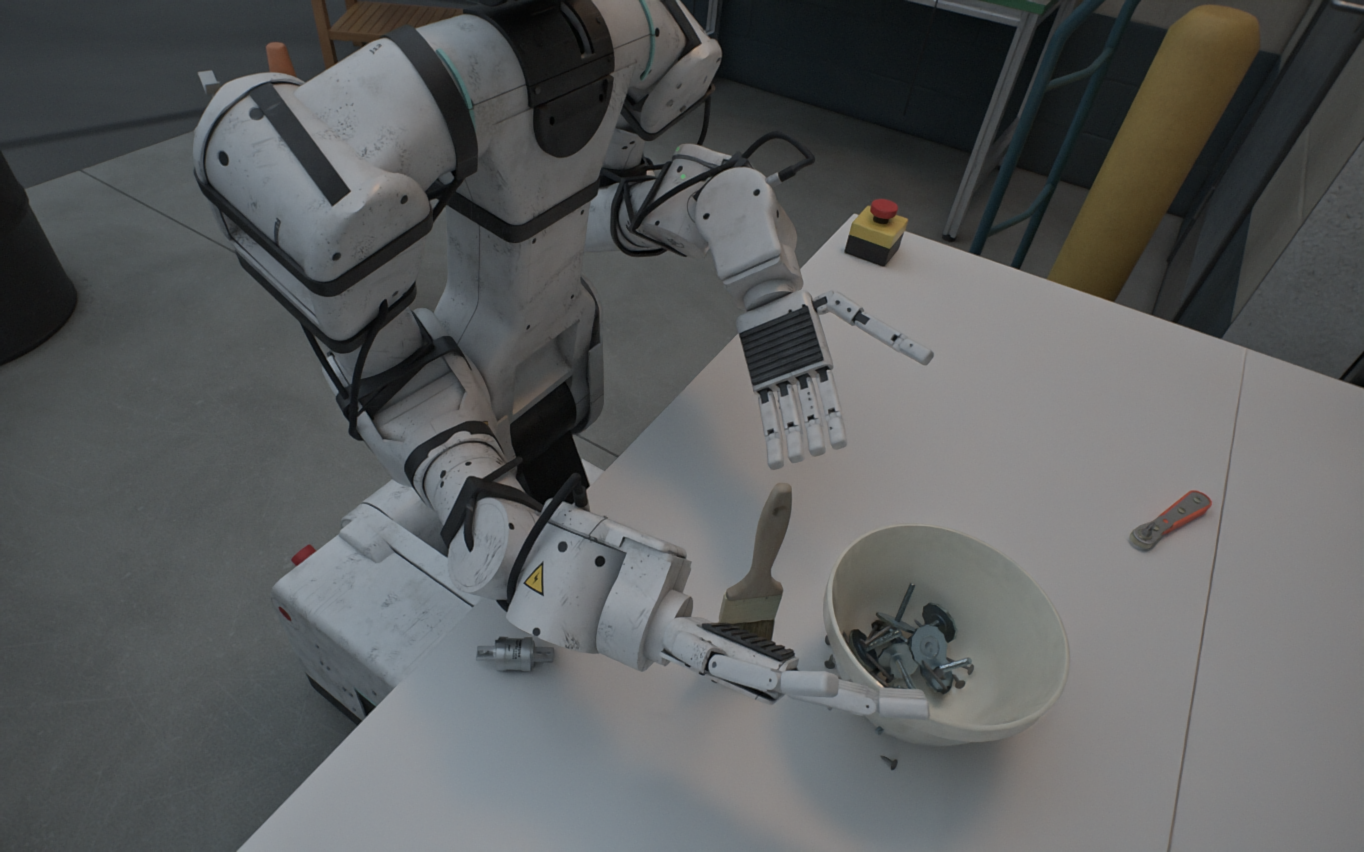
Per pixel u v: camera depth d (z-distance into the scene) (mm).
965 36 3165
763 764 644
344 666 1194
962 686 686
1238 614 783
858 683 548
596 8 673
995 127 2537
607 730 656
